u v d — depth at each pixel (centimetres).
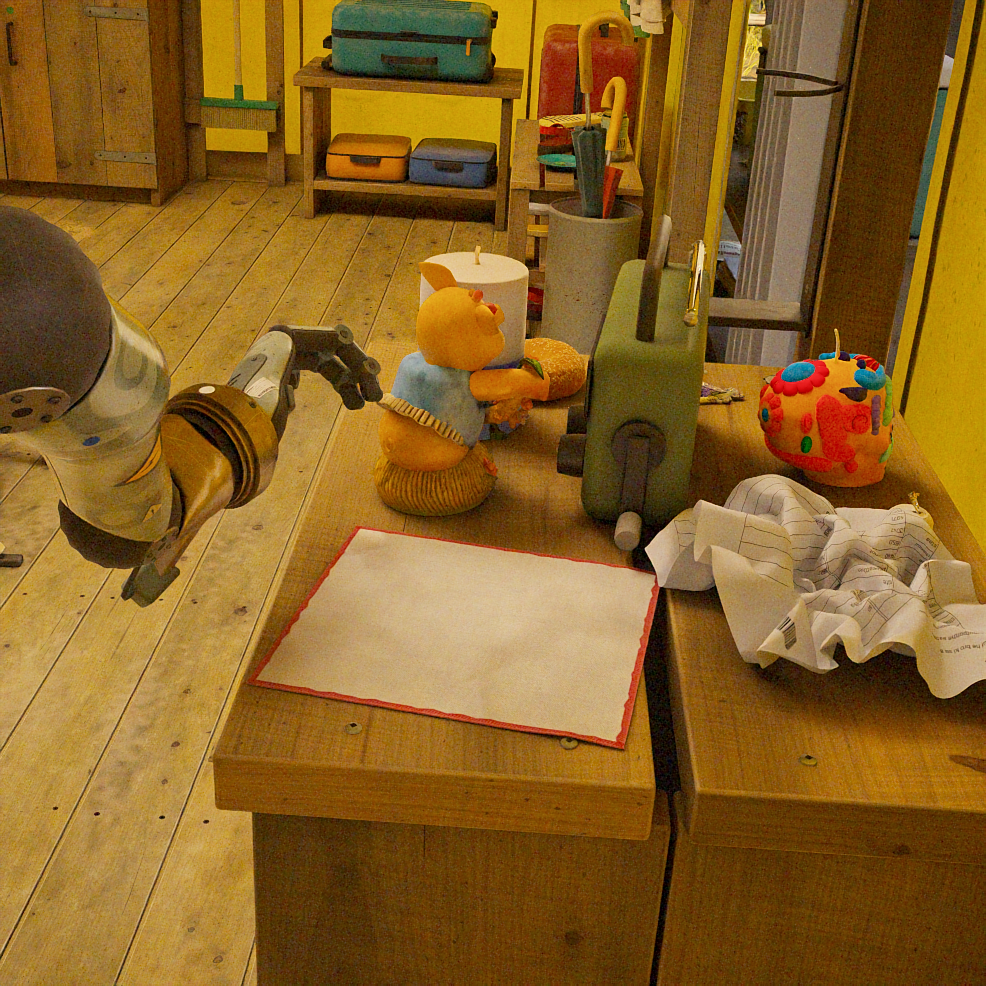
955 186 117.1
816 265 120.7
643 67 472.3
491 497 85.7
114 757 185.3
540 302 330.5
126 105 436.6
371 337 345.8
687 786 62.6
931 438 119.3
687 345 78.0
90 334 42.8
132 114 437.8
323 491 85.2
